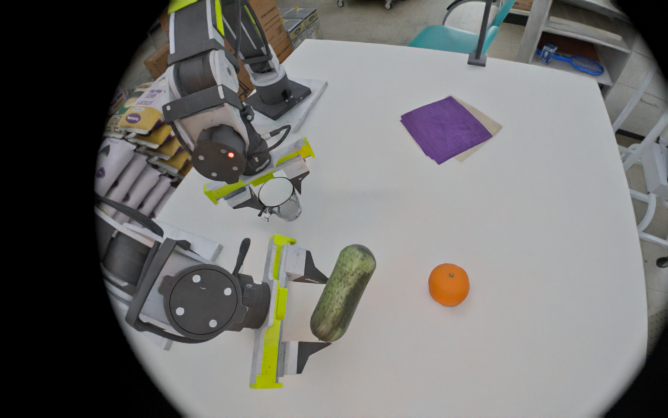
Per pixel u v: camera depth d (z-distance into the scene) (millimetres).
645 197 1126
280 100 684
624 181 551
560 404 342
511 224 507
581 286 436
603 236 483
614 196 531
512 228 503
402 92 741
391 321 423
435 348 398
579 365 369
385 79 778
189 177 606
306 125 682
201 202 564
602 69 1605
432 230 507
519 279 450
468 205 534
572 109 686
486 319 418
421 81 766
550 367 372
